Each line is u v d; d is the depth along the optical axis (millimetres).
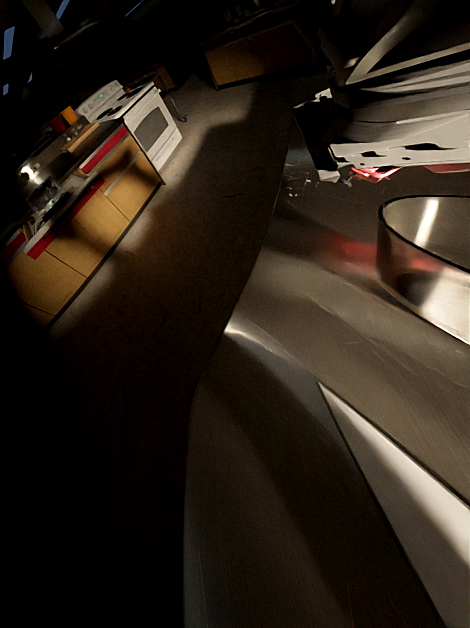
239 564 139
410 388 142
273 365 168
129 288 1238
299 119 193
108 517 564
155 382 684
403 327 155
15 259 1097
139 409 643
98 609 527
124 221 1616
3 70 3727
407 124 97
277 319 193
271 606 133
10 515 695
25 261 1134
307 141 184
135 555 521
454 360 144
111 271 1451
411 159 115
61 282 1279
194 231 1315
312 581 130
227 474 151
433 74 73
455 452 132
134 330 965
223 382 178
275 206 323
